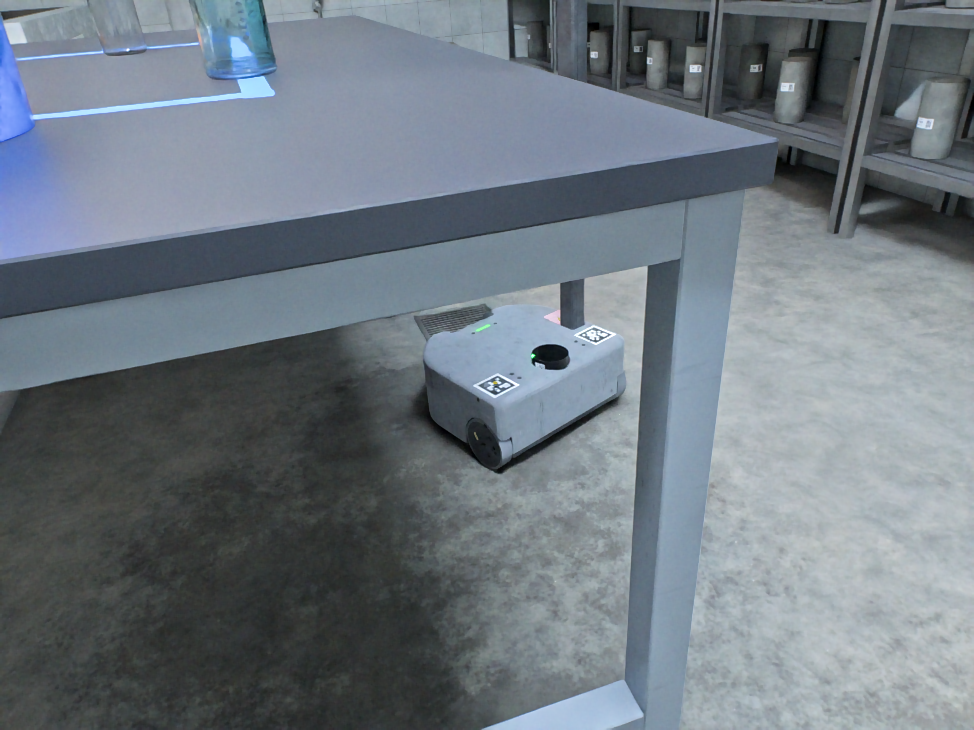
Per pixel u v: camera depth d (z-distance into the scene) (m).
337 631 1.011
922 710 0.857
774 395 1.455
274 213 0.328
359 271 0.356
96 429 1.511
